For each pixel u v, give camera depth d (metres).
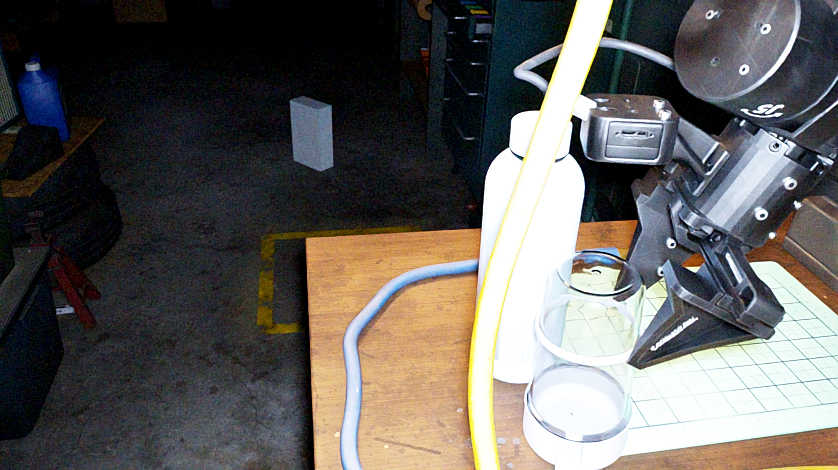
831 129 0.308
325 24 5.380
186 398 1.687
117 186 2.707
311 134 2.850
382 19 5.424
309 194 2.714
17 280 1.543
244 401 1.687
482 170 2.286
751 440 0.471
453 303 0.603
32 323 1.571
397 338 0.556
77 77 3.936
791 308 0.612
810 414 0.492
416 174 2.927
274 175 2.858
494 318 0.327
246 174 2.855
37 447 1.526
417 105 3.730
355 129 3.369
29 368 1.548
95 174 2.147
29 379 1.547
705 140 0.351
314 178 2.848
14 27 3.307
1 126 2.136
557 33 2.072
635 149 0.339
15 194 1.807
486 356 0.336
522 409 0.490
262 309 2.026
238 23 5.296
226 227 2.452
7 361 1.426
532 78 0.344
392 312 0.587
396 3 4.488
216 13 5.587
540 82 0.345
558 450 0.421
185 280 2.144
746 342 0.565
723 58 0.288
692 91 0.300
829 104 0.293
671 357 0.374
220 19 5.397
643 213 0.424
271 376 1.772
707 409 0.493
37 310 1.605
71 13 5.397
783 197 0.335
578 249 0.696
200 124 3.344
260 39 4.877
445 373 0.521
